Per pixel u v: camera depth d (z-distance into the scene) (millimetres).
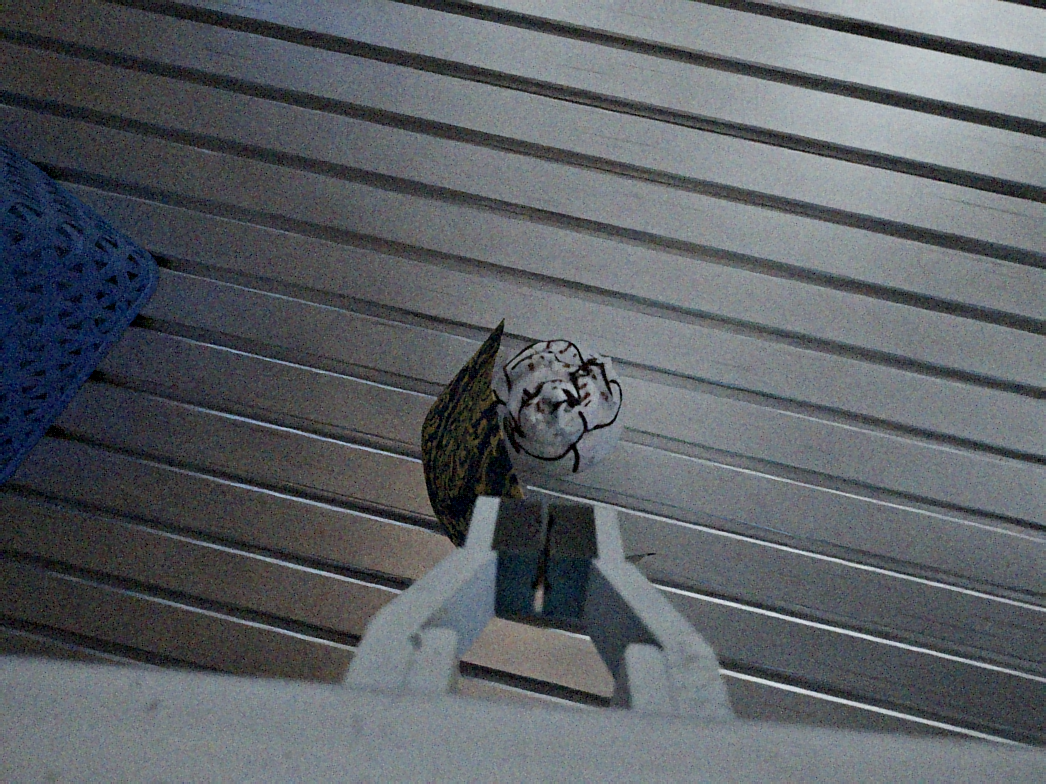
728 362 280
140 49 294
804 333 280
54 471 286
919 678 271
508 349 283
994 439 275
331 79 291
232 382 285
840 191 282
